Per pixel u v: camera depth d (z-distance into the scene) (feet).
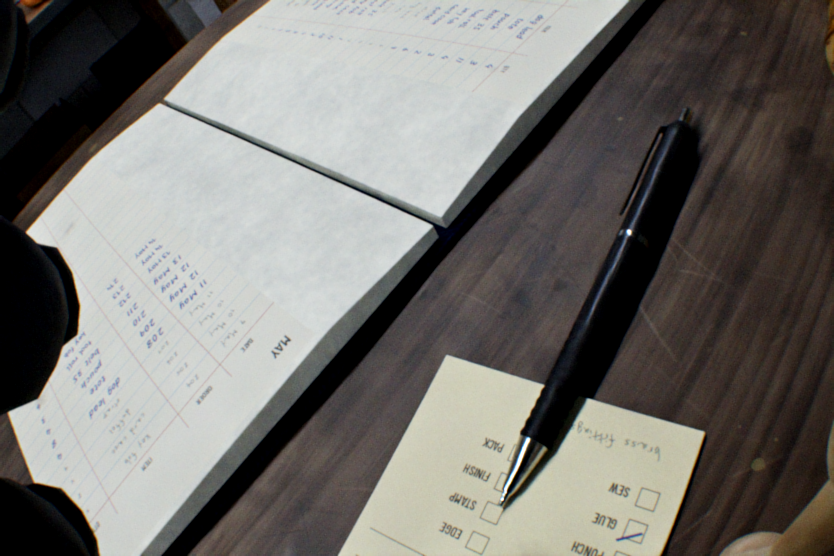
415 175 0.702
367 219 0.687
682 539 0.399
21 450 0.722
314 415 0.590
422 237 0.641
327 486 0.536
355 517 0.508
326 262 0.659
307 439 0.575
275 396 0.573
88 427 0.641
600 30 0.740
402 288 0.636
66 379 0.710
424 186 0.686
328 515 0.517
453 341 0.584
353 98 0.842
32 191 4.734
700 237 0.550
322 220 0.711
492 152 0.672
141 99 1.272
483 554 0.444
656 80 0.702
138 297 0.744
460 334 0.586
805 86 0.609
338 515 0.514
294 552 0.505
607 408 0.481
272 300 0.647
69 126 5.953
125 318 0.730
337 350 0.612
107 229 0.882
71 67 6.350
